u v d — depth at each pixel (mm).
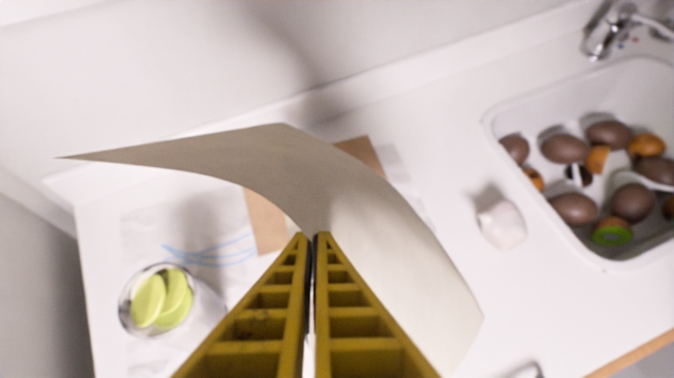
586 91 697
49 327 456
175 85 463
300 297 81
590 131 704
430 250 229
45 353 432
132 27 387
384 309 77
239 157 148
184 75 457
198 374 63
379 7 495
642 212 618
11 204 476
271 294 85
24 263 456
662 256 507
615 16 625
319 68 539
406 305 181
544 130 743
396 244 191
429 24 559
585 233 651
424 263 214
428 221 535
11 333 396
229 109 532
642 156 691
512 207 484
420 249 217
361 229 157
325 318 74
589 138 710
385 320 73
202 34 424
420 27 556
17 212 481
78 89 417
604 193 688
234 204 549
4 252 431
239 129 246
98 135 477
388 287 169
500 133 683
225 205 548
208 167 125
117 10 369
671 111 688
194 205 549
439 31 580
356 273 92
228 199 553
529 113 673
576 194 623
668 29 578
